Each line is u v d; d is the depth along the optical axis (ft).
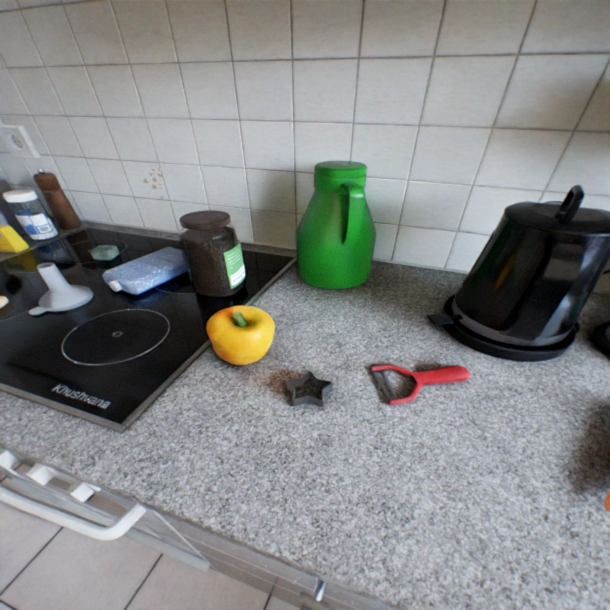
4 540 3.136
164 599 2.774
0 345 1.641
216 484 1.083
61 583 2.864
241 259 1.956
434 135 1.795
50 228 2.773
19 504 1.574
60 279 1.865
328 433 1.241
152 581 2.875
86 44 2.064
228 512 1.012
